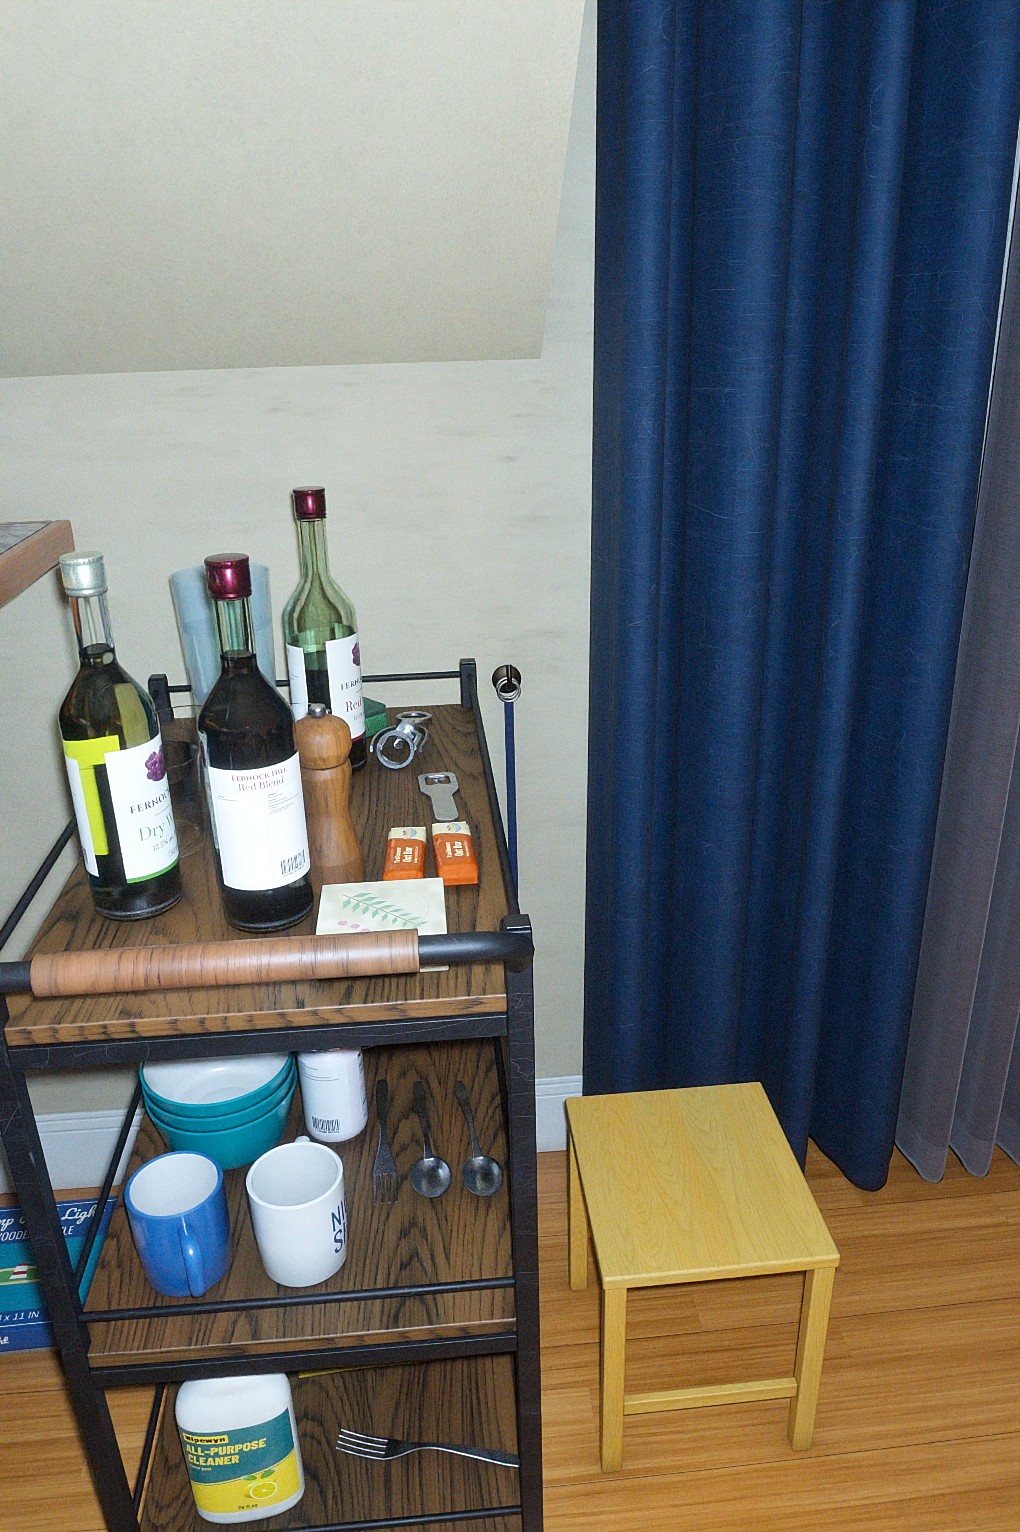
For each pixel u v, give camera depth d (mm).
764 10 1072
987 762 1433
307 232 1127
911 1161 1722
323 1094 1115
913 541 1333
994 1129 1658
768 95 1099
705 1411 1367
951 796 1517
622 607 1297
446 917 922
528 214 1128
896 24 1076
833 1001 1660
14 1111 813
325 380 1337
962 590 1326
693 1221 1241
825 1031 1697
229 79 951
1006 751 1412
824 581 1344
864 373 1206
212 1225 959
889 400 1334
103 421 1330
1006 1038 1593
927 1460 1297
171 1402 1206
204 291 1195
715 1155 1337
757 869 1611
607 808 1437
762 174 1128
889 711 1430
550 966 1684
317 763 913
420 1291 924
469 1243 1024
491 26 923
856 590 1297
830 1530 1225
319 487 1114
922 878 1471
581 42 1224
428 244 1157
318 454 1369
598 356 1269
